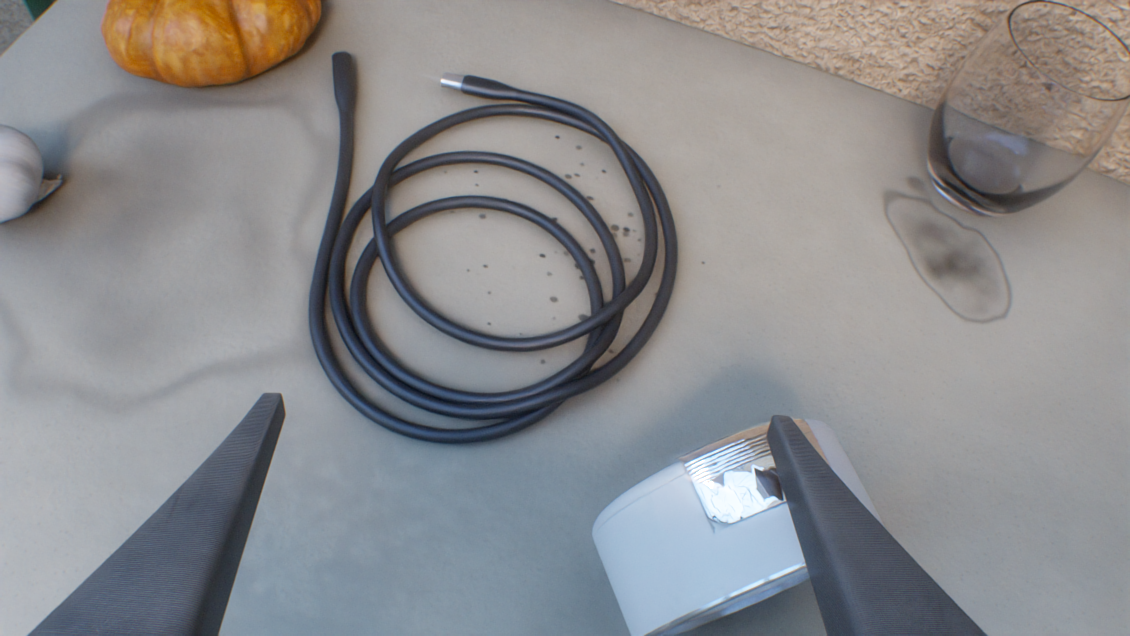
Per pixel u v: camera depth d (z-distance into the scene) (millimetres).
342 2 487
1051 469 377
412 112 447
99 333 363
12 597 302
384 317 382
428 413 360
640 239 419
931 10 444
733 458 255
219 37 405
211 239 394
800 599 335
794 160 458
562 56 480
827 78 496
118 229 391
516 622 320
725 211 434
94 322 365
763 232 429
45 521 319
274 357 366
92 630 106
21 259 377
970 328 413
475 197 412
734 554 244
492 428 352
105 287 375
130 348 361
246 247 393
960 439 380
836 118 479
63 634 105
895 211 447
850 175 457
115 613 109
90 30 458
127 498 328
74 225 390
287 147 426
